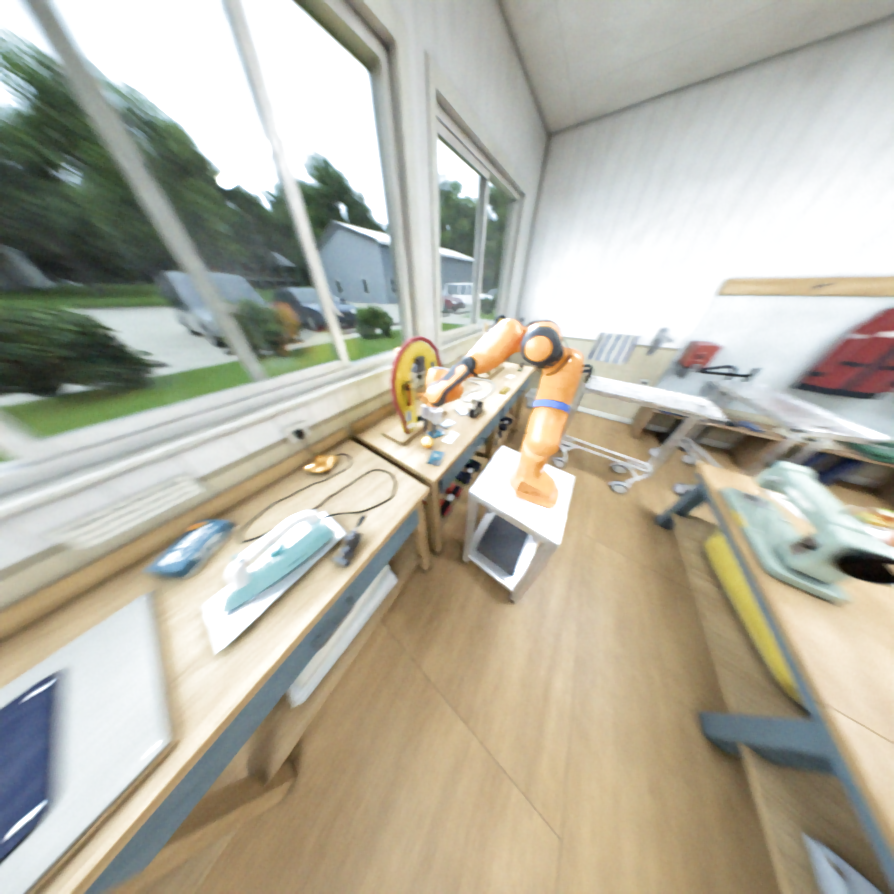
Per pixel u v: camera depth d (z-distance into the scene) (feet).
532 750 2.637
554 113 5.618
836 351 5.175
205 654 1.503
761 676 2.770
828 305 5.152
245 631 1.604
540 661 3.266
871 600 2.400
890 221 4.351
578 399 5.744
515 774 2.507
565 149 6.360
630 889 2.028
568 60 4.311
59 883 0.925
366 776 2.496
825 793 2.129
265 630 1.609
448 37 2.933
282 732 2.364
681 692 3.017
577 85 4.842
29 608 1.614
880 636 2.151
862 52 3.833
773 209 4.987
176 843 1.385
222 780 2.133
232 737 1.420
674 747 2.655
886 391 5.065
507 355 2.078
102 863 0.977
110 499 1.800
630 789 2.433
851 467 5.509
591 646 3.404
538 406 2.175
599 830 2.249
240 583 1.611
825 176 4.498
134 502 1.906
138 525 1.983
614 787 2.442
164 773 1.135
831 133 4.277
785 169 4.696
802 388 5.762
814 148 4.430
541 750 2.637
